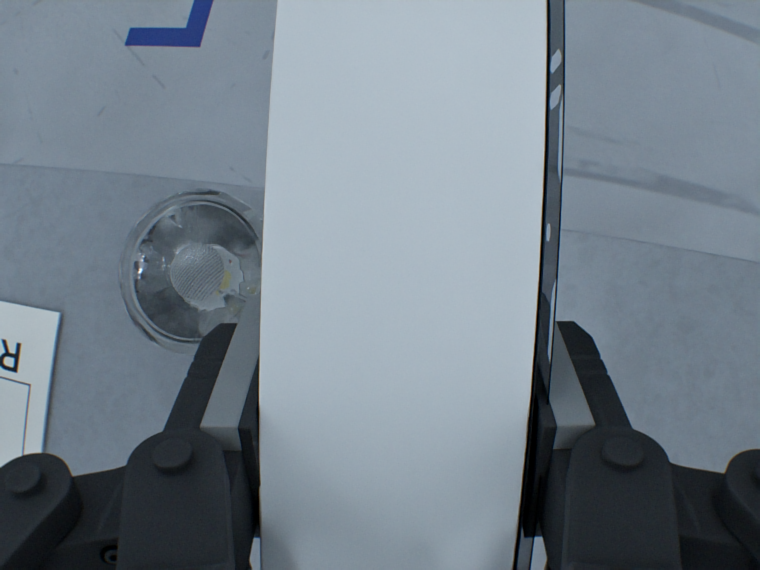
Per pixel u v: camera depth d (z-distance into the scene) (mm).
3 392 236
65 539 67
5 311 239
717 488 73
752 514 63
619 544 61
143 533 63
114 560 69
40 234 244
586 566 54
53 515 65
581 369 96
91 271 241
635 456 70
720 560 67
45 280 242
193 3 1101
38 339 237
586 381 93
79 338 238
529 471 88
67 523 67
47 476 69
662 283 228
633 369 225
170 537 63
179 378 234
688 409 222
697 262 228
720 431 220
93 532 68
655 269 229
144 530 63
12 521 62
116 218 243
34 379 235
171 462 70
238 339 97
